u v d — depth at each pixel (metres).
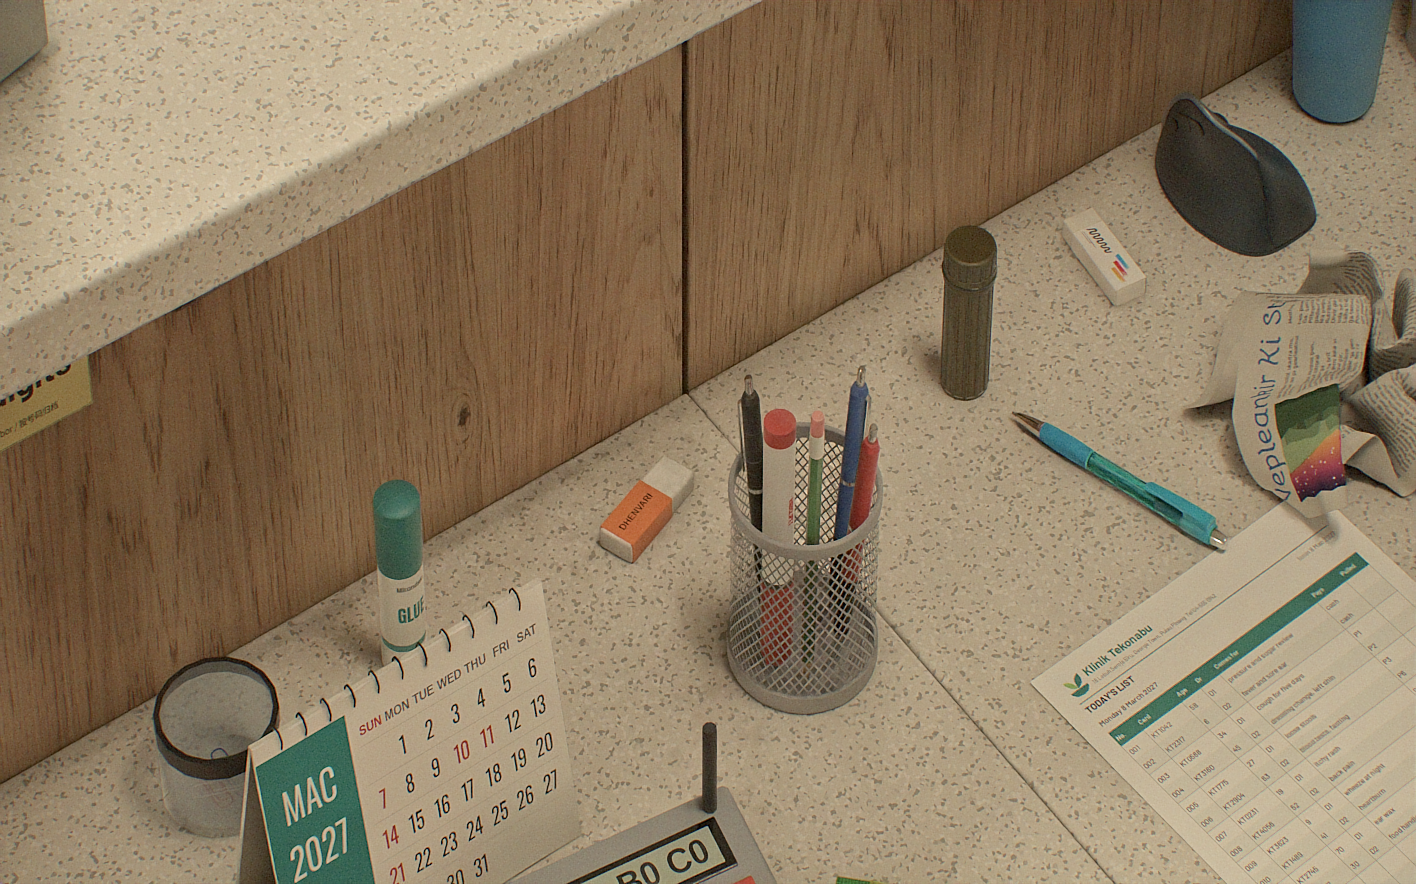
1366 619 2.224
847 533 2.146
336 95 1.944
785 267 2.345
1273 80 2.518
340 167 1.921
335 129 1.928
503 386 2.246
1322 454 2.249
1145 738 2.168
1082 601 2.233
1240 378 2.300
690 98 2.231
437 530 2.267
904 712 2.181
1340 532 2.266
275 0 1.990
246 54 1.964
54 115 1.935
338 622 2.224
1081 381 2.345
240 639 2.211
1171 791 2.144
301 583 2.220
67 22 1.979
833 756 2.161
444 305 2.188
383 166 1.938
